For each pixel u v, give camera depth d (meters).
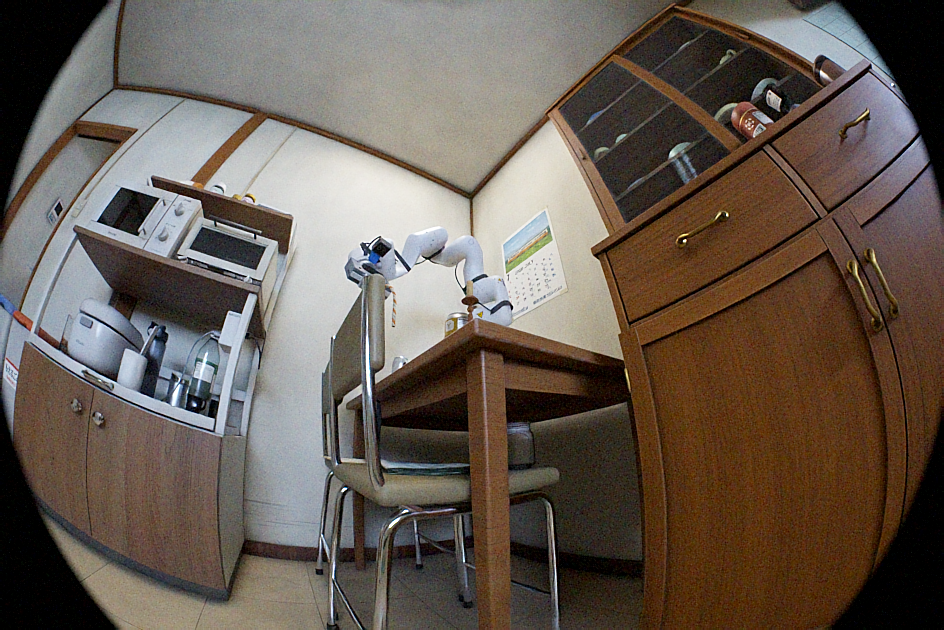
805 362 0.197
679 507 0.287
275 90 1.293
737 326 0.302
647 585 0.251
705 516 0.247
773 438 0.210
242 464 0.724
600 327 1.054
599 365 0.598
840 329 0.154
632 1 0.834
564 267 1.300
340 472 0.511
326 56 1.184
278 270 1.189
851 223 0.133
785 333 0.233
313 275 1.300
